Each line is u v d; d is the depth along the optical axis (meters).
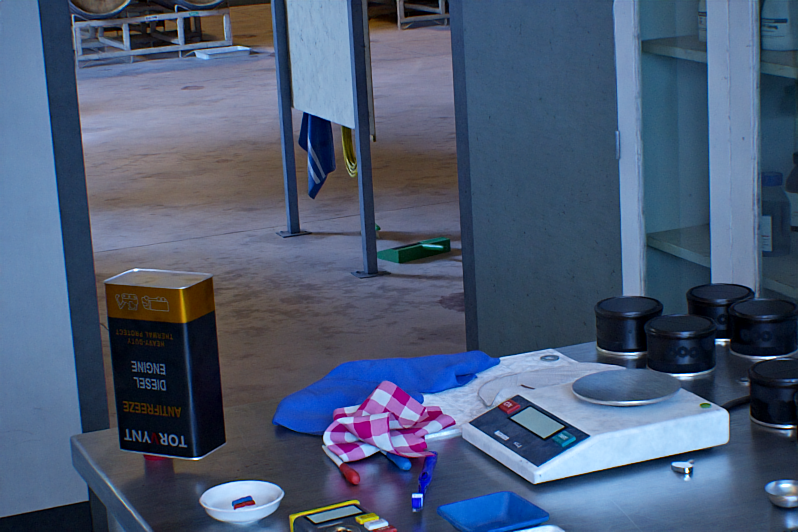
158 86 11.706
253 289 6.415
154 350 1.978
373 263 6.510
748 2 2.831
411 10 14.870
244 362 5.544
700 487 1.874
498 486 1.909
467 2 4.247
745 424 2.055
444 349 5.559
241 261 6.840
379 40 13.479
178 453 1.996
